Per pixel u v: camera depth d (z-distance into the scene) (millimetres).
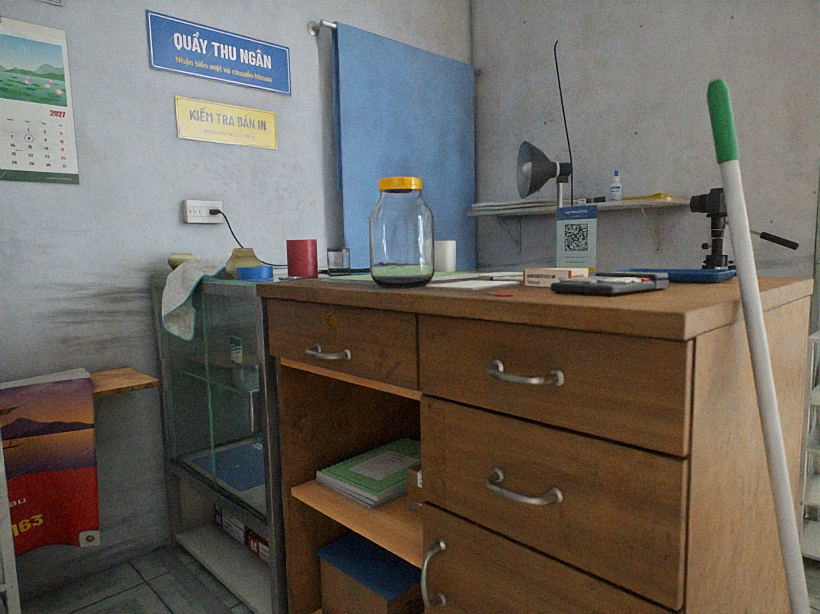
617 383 657
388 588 1193
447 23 2598
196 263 1544
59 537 1405
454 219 2596
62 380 1382
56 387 1361
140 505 1769
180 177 1786
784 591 1026
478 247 2819
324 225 2190
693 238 2079
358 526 1112
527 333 742
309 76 2096
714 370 656
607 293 758
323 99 2147
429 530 920
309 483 1313
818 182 1791
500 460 797
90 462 1391
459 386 840
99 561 1695
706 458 657
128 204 1683
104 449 1683
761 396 694
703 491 658
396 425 1519
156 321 1730
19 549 1341
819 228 1798
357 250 2207
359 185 2193
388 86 2262
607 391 667
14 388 1315
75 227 1589
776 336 853
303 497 1255
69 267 1585
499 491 745
